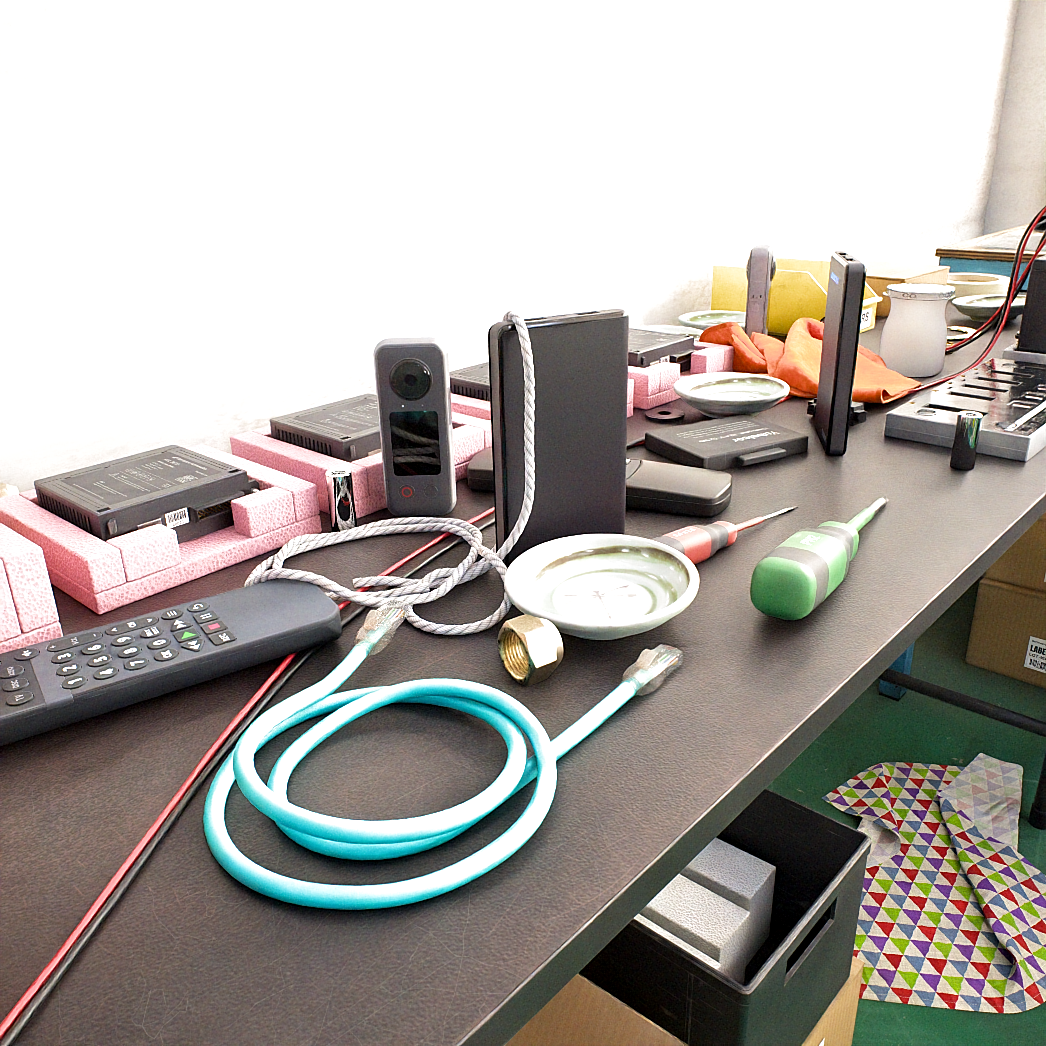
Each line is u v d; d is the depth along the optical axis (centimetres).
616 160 103.4
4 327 61.6
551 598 47.7
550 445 50.4
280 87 71.9
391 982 27.4
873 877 132.1
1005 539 57.0
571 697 41.0
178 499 54.0
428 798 35.0
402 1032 25.9
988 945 120.7
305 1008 26.7
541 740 35.8
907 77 152.3
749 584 50.7
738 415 76.0
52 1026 26.3
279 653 43.4
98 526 51.1
